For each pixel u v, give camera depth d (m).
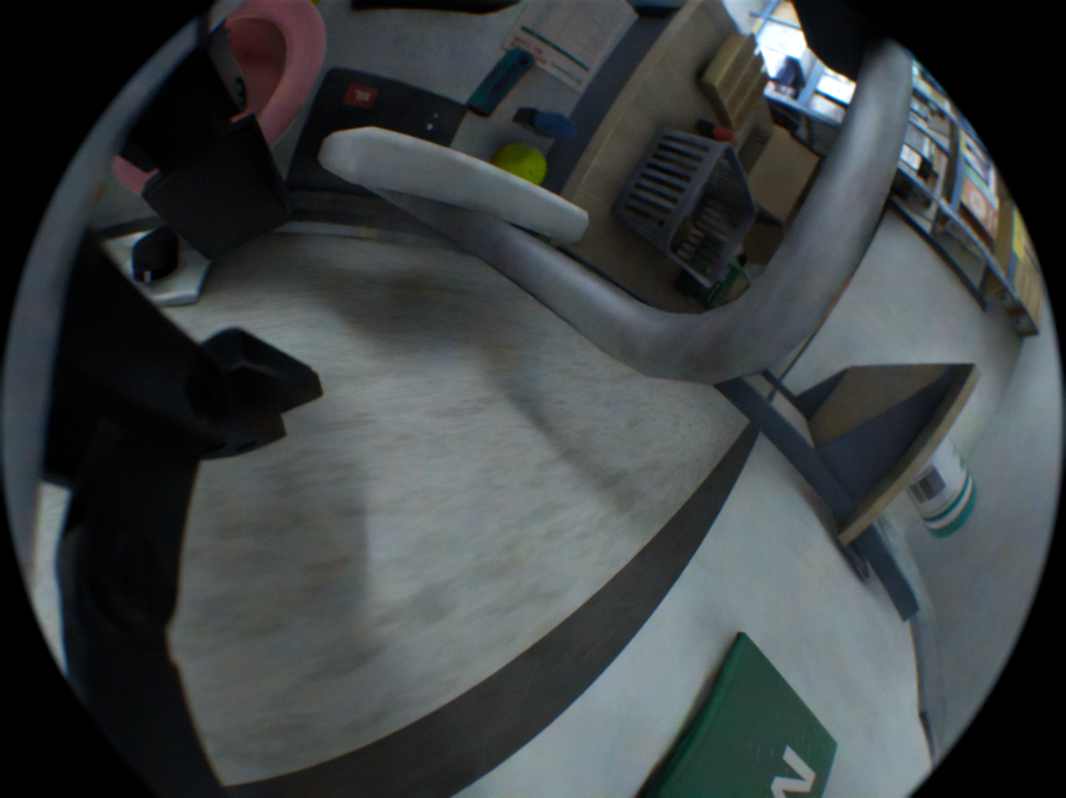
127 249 0.092
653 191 0.474
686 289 0.755
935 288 0.721
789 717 0.070
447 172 0.110
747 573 0.150
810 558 0.201
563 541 0.118
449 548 0.096
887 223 0.853
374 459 0.107
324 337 0.141
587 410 0.202
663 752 0.063
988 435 0.496
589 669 0.082
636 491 0.162
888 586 0.198
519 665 0.076
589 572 0.112
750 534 0.183
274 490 0.079
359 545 0.082
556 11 0.167
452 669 0.068
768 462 0.319
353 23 0.100
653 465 0.189
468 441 0.136
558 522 0.124
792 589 0.157
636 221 0.456
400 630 0.070
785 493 0.277
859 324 1.193
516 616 0.088
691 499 0.180
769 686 0.082
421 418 0.133
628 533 0.136
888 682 0.106
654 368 0.094
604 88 0.376
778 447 0.306
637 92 0.292
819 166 0.393
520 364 0.208
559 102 0.306
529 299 0.331
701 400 0.351
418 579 0.084
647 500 0.160
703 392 0.384
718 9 0.140
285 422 0.098
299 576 0.067
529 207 0.148
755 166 0.454
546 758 0.056
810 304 0.059
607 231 0.500
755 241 0.619
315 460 0.094
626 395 0.250
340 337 0.147
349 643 0.061
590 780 0.052
